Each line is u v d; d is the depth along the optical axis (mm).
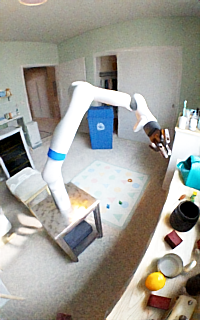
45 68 4316
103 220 1315
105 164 2219
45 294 655
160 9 1055
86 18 1490
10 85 2181
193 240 502
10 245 998
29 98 5955
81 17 1435
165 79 1976
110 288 734
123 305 306
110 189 1713
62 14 1243
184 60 1557
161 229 592
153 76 2042
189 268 336
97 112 2263
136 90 2373
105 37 2003
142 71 2093
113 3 1046
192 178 804
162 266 427
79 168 2165
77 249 921
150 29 1514
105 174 1989
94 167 2158
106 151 2626
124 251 1015
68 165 2255
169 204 725
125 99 566
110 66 3066
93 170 2089
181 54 1515
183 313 197
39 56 2421
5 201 1523
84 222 1047
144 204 1472
